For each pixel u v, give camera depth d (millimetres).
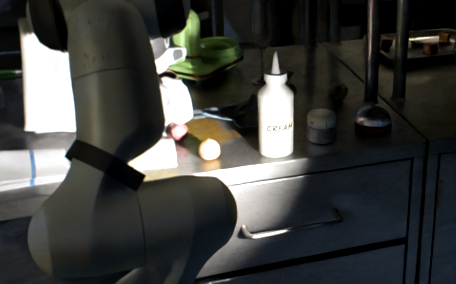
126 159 1044
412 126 1869
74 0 1121
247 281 1751
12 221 2066
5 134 1714
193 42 1980
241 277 1740
